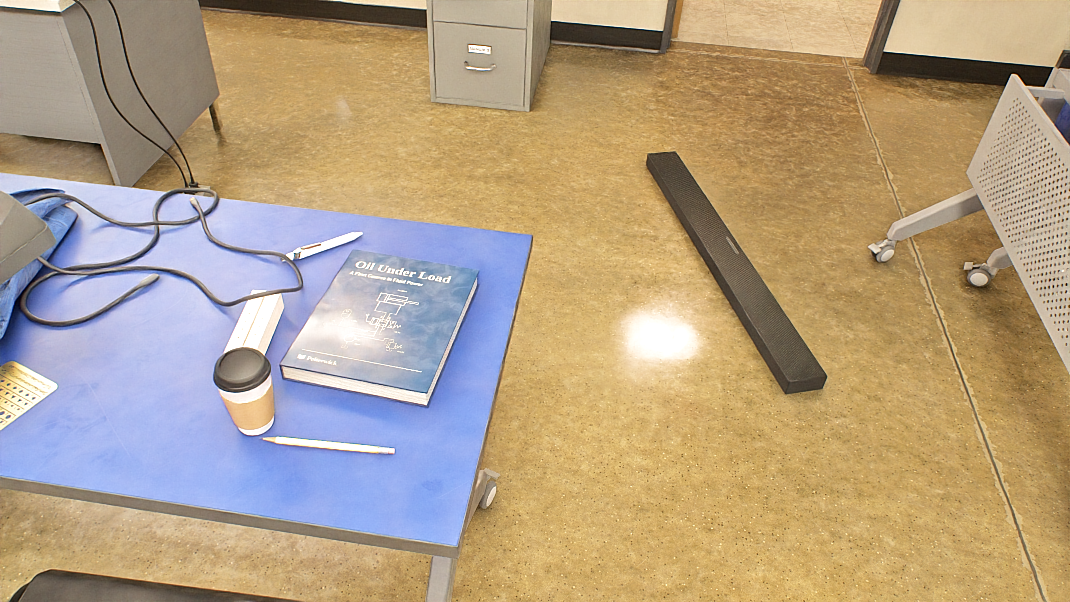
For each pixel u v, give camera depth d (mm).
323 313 1133
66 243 1282
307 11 3859
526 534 1759
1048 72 3527
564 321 2292
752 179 2911
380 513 921
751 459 1938
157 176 2789
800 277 2484
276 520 912
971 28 3460
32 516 1751
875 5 4291
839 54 3785
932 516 1832
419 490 947
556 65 3585
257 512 917
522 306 2335
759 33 3944
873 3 4313
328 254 1284
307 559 1695
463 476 965
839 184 2905
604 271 2473
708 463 1925
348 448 983
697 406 2063
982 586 1702
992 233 2702
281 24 3824
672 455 1939
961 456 1968
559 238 2595
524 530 1767
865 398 2105
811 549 1756
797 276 2488
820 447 1974
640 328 2281
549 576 1685
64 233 1284
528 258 1309
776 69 3633
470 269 1220
